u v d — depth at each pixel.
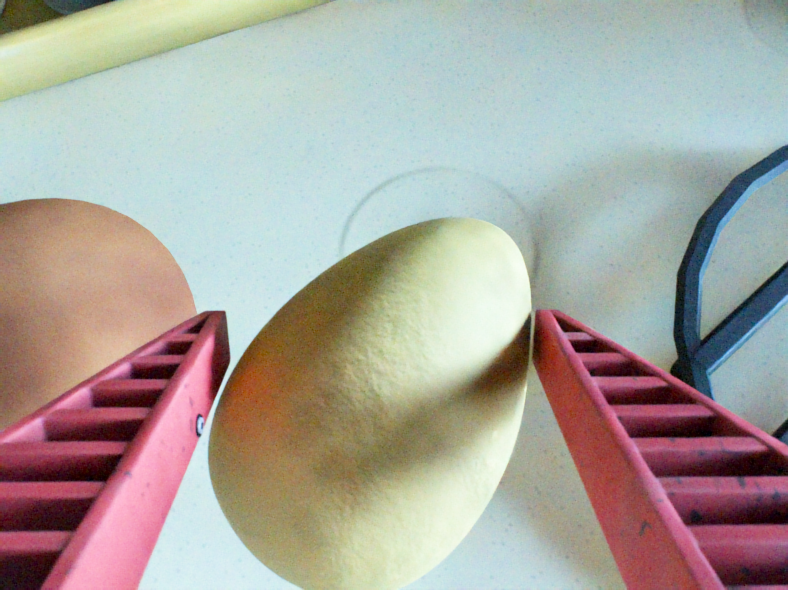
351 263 0.134
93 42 0.284
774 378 0.220
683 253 0.241
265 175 0.270
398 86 0.283
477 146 0.267
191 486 0.221
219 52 0.299
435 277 0.126
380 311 0.123
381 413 0.120
